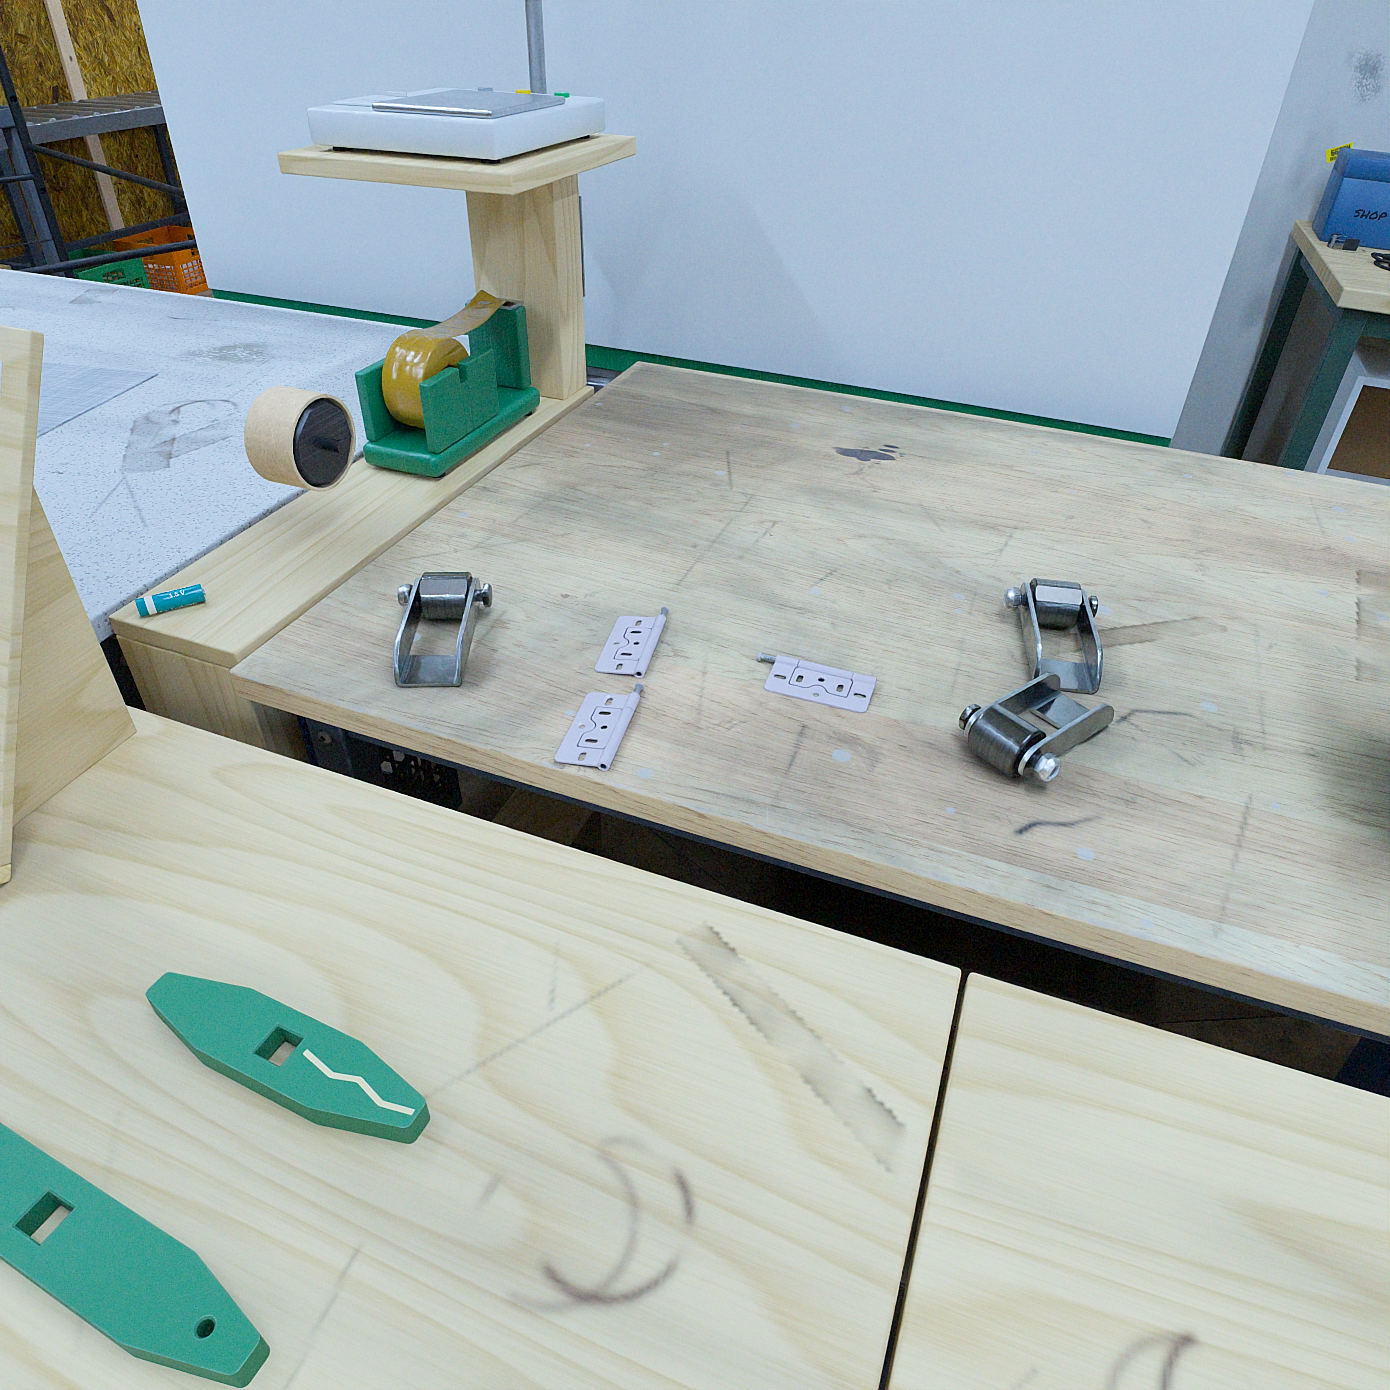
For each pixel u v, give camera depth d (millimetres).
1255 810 605
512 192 804
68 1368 377
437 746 652
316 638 728
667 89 1115
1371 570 863
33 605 594
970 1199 446
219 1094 476
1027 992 539
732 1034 513
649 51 1099
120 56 4090
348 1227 427
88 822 622
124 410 1080
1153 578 838
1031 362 1141
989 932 1322
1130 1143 469
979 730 619
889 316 1172
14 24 3645
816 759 633
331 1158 452
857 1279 417
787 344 1238
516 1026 513
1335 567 865
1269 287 2358
